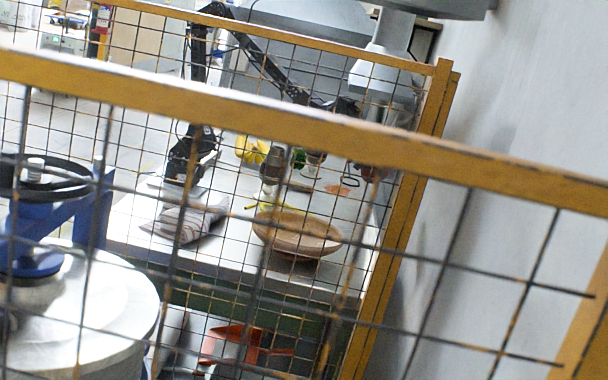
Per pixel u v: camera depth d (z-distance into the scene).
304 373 2.177
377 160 0.322
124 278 0.904
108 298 0.833
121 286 0.874
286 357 2.252
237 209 1.804
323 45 1.138
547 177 0.318
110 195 1.020
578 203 0.321
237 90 3.055
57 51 6.231
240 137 2.342
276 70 1.651
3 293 0.760
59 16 12.811
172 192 1.821
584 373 0.345
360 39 2.915
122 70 0.325
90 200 0.941
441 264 0.346
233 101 0.319
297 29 2.945
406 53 1.516
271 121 0.321
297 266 1.508
